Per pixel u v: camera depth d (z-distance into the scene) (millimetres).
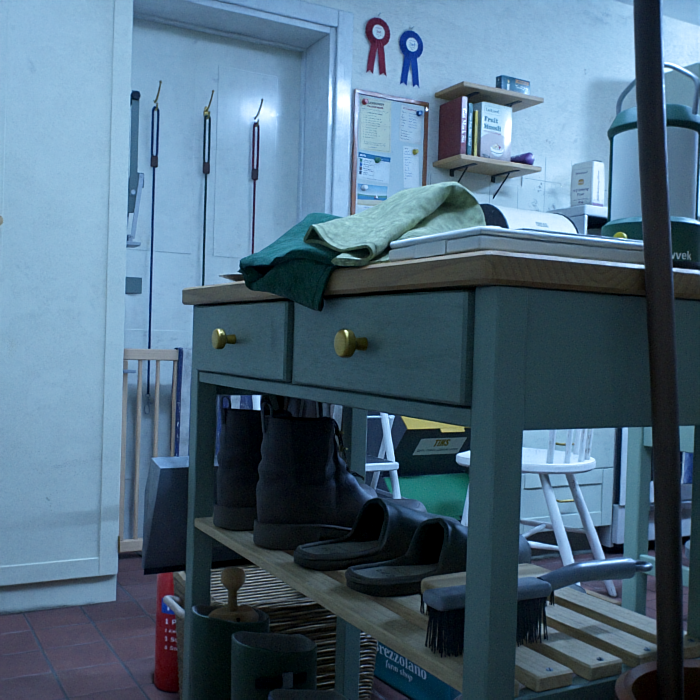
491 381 736
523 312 744
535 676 778
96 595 2532
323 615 1661
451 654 825
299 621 1633
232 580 1317
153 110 3221
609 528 3318
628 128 892
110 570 2530
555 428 772
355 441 1551
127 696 1886
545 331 762
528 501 3105
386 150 3456
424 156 3539
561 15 3893
